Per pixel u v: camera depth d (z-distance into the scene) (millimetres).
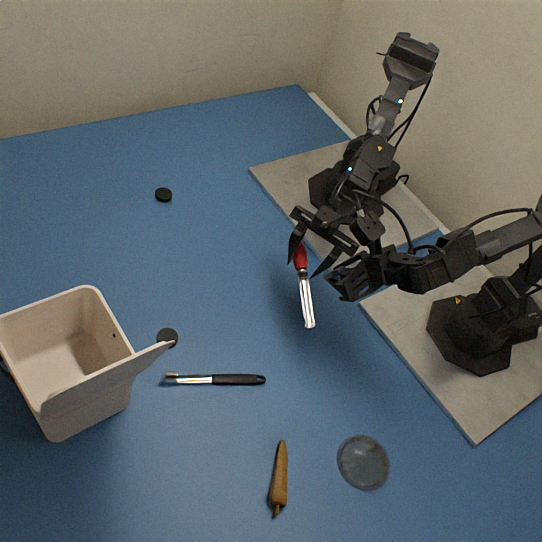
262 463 992
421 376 1179
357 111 1785
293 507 957
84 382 663
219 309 1175
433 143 1574
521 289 1121
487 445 1131
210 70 1616
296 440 1035
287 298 1238
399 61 1111
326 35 1769
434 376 1187
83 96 1448
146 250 1224
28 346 978
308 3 1627
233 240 1306
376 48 1641
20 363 991
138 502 901
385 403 1133
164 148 1445
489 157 1439
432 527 997
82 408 861
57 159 1326
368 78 1703
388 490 1019
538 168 1338
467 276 1408
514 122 1353
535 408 1220
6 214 1190
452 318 1241
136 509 894
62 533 847
